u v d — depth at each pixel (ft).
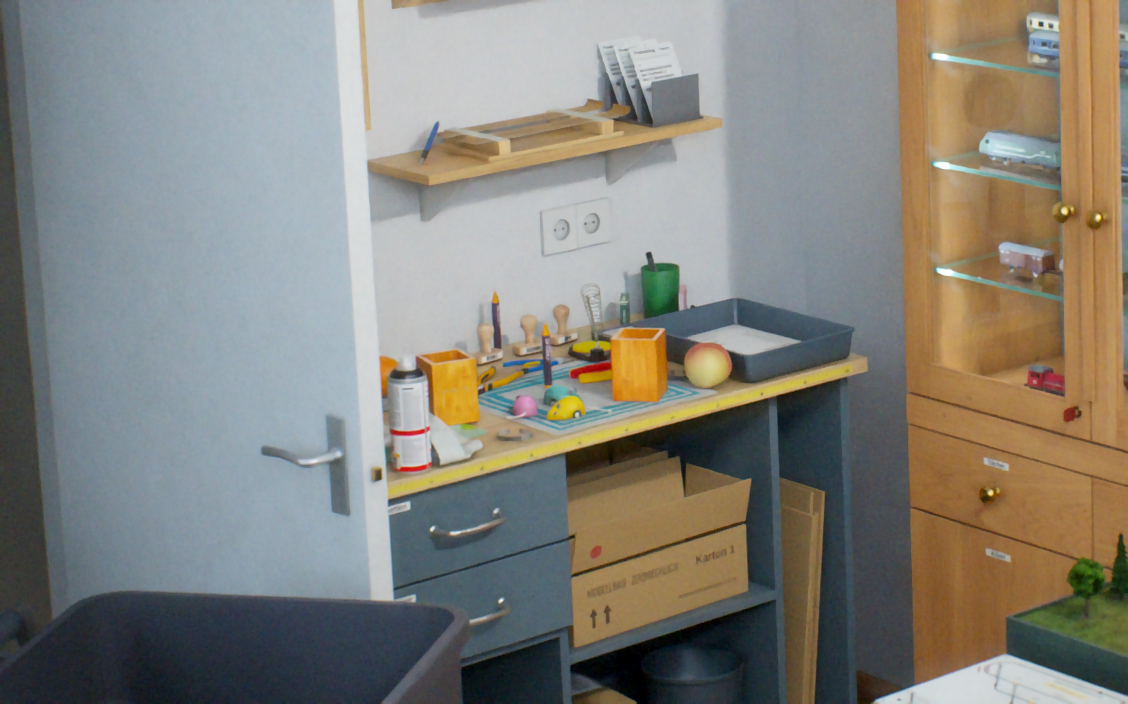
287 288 16.291
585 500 19.421
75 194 17.670
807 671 20.092
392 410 17.589
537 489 18.221
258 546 16.894
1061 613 15.363
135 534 17.802
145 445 17.566
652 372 18.764
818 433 19.903
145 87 16.962
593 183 20.503
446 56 19.655
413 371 17.566
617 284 20.737
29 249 18.470
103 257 17.563
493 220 20.046
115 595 15.794
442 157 19.371
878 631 21.762
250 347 16.634
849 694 20.082
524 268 20.248
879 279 21.180
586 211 20.456
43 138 17.823
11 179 19.413
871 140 21.020
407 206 19.623
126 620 15.828
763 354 19.096
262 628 15.692
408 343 19.765
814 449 19.957
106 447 17.877
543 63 20.126
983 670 15.006
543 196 20.266
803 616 20.014
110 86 17.216
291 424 16.471
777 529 19.553
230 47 16.309
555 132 19.843
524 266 20.246
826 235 21.511
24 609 15.683
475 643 18.091
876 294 21.226
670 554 19.153
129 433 17.670
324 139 15.834
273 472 16.670
